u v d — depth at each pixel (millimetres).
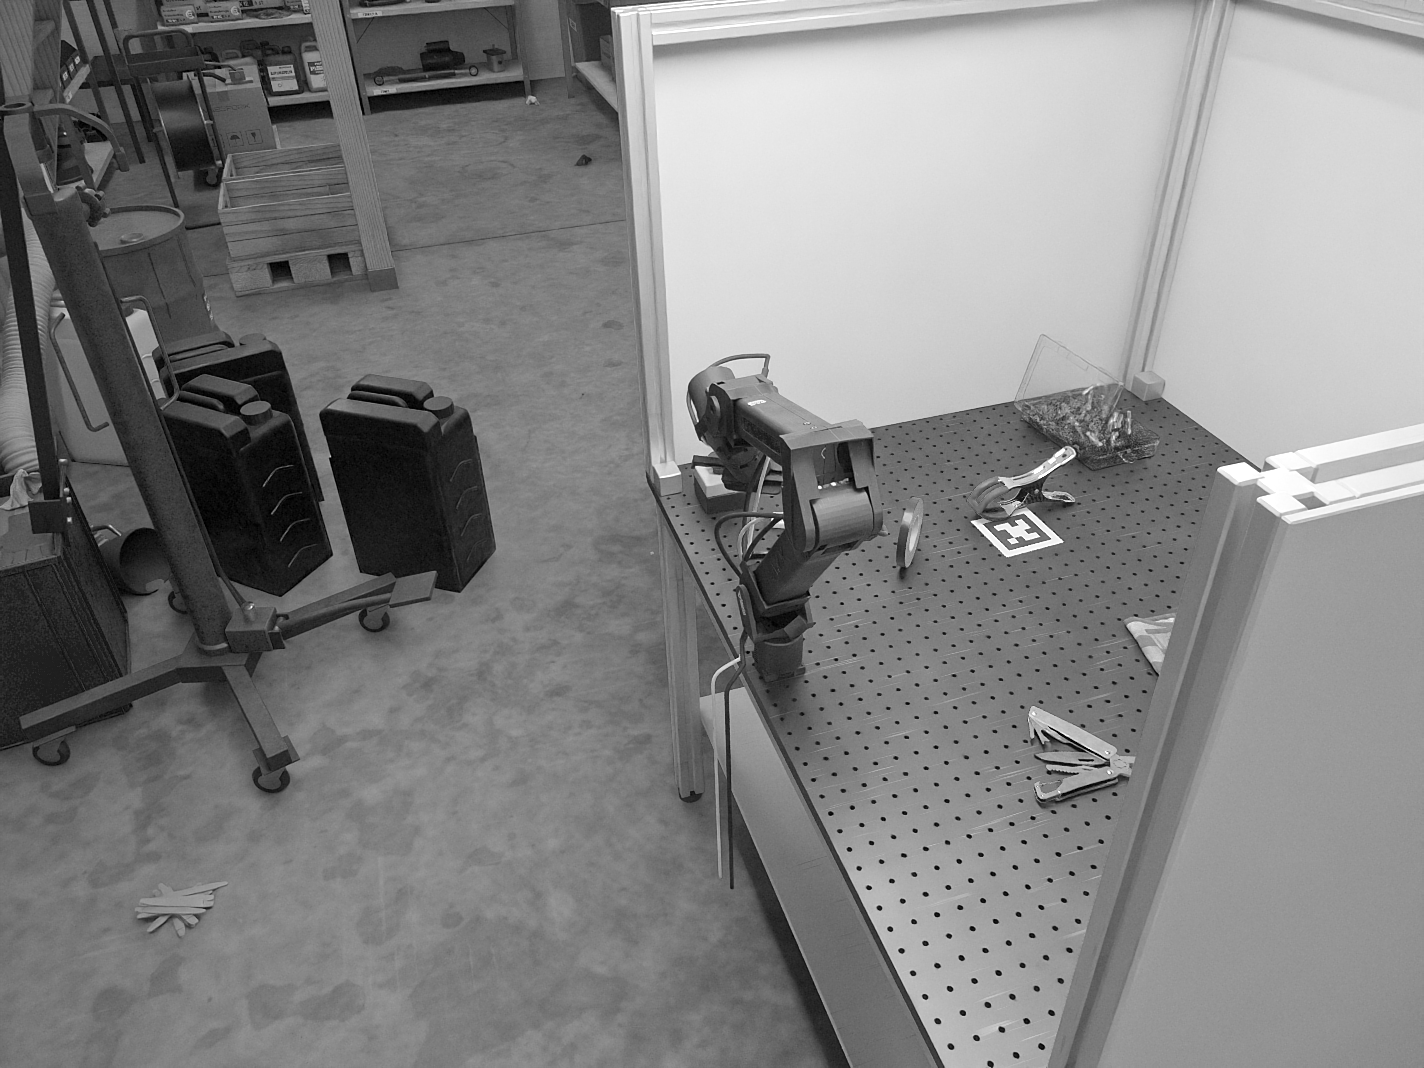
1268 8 1535
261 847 2120
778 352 1728
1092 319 1880
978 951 1054
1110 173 1729
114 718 2422
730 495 1661
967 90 1580
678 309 1634
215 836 2145
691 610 1896
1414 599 498
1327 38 1452
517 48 6968
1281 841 588
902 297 1740
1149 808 588
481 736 2343
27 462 2668
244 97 5313
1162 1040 687
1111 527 1612
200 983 1887
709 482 1645
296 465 2686
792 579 1208
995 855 1144
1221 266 1721
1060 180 1709
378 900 2013
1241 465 477
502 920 1971
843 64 1504
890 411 1859
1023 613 1460
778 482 1441
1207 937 626
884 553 1577
